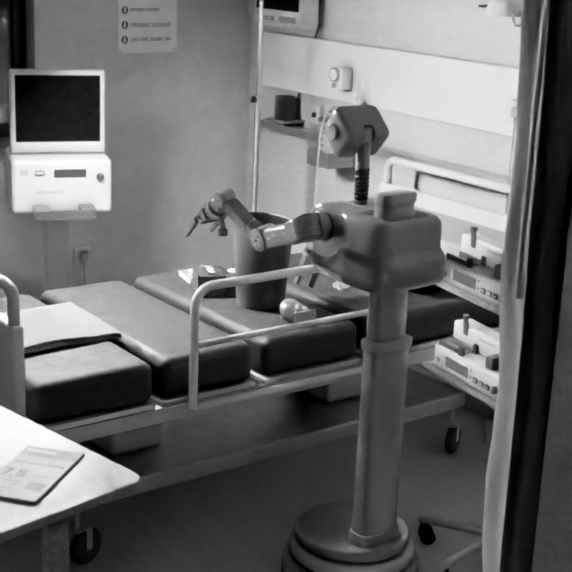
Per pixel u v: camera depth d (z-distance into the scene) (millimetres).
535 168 2495
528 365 2645
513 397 2650
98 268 5925
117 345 3875
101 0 5578
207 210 3759
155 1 5741
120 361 3637
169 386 3691
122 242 5969
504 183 4760
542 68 2458
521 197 2588
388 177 5174
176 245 6164
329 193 5782
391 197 3346
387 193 3376
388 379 3501
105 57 5662
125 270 6020
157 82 5861
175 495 4314
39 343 3678
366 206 3490
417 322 4260
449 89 4952
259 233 3577
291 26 5615
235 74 6117
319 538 3670
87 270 5891
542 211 2592
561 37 2475
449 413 5159
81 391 3504
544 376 2626
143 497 4289
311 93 5676
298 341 3956
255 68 6122
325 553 3620
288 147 5991
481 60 4884
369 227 3316
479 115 4838
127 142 5845
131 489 2457
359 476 3591
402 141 5323
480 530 3936
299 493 4368
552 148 2529
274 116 5850
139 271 6070
